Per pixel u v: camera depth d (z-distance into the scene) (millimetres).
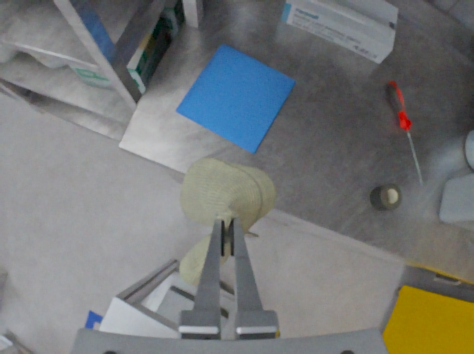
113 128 1350
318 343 103
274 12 657
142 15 489
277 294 1434
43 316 1344
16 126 1488
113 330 591
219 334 114
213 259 160
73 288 1383
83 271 1400
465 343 753
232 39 640
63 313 1357
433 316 1008
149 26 532
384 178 611
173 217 1465
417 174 617
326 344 103
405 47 665
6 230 1399
